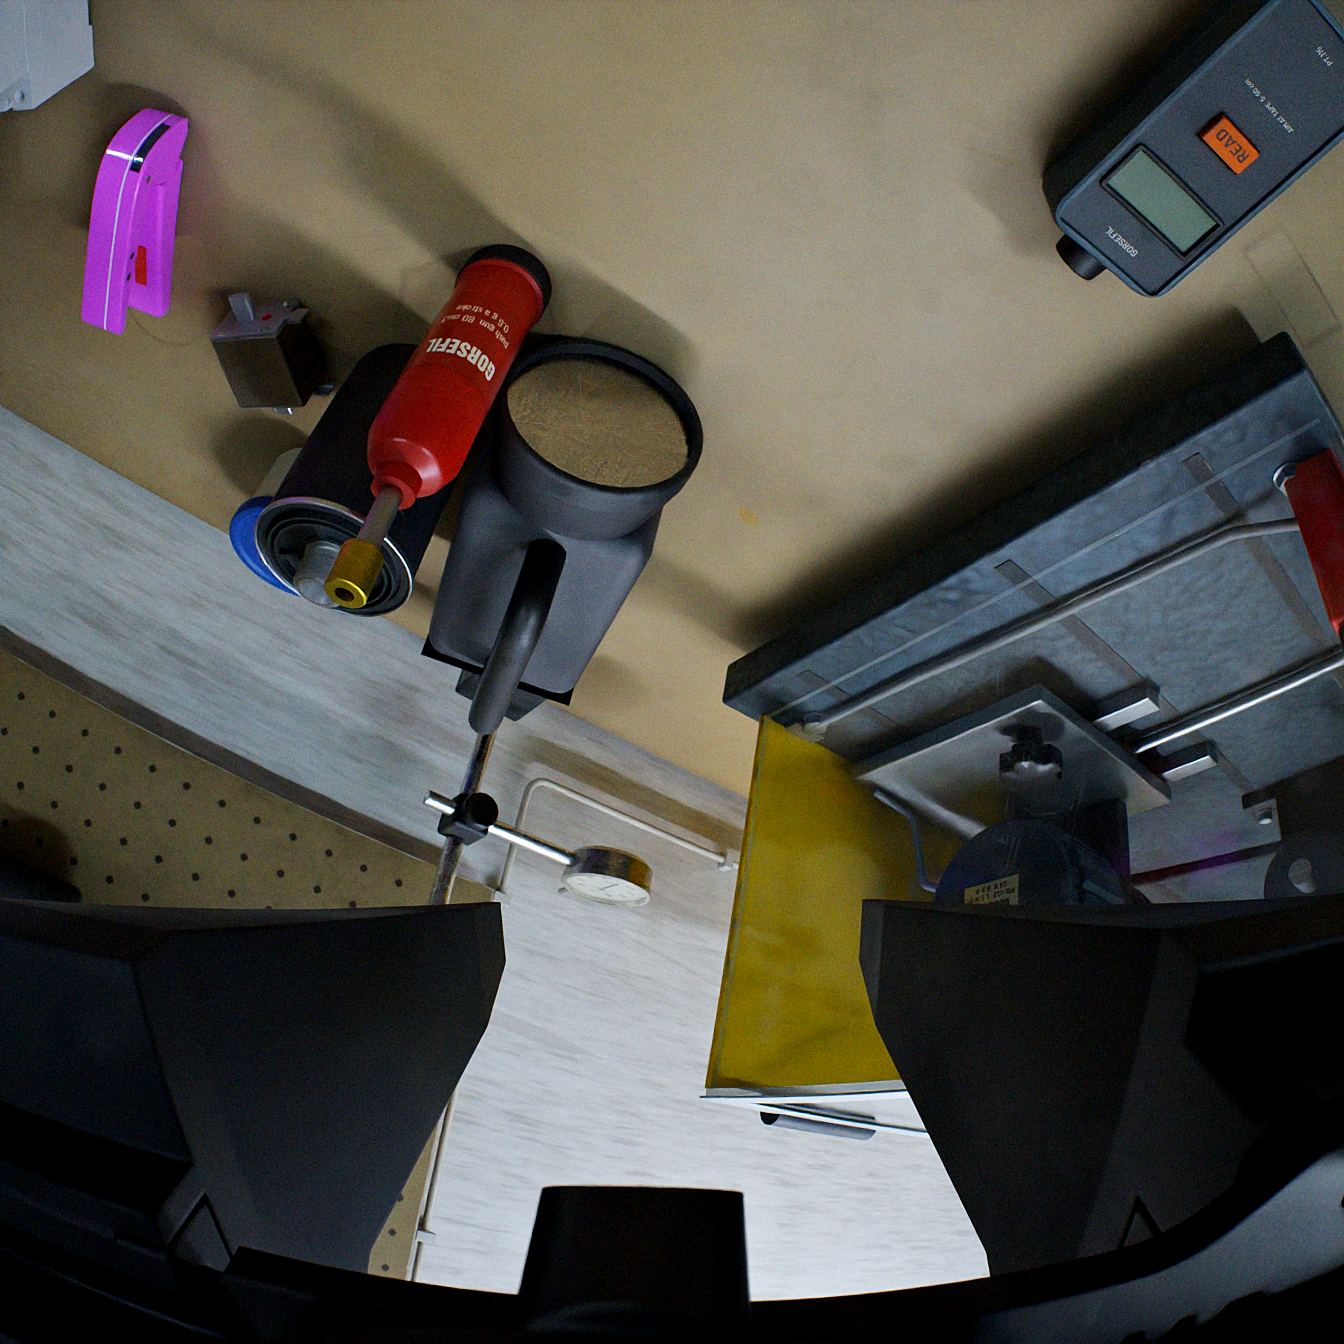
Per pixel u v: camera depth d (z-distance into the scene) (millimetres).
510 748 671
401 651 644
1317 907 53
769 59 275
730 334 389
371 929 84
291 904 500
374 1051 83
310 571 355
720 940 718
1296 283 295
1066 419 392
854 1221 678
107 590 513
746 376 408
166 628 534
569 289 380
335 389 447
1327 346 315
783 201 328
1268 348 303
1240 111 220
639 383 403
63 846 420
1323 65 190
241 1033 61
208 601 560
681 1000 673
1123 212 270
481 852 623
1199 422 325
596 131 311
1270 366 299
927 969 96
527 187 336
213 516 557
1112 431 391
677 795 750
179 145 309
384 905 538
